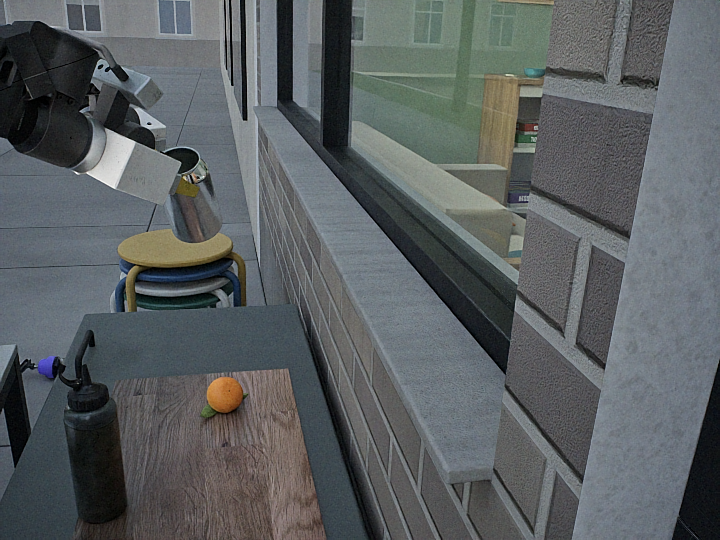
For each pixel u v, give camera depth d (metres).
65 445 0.913
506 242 1.303
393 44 2.905
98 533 0.754
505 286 0.690
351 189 1.215
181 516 0.787
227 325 1.313
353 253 0.875
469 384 0.551
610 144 0.299
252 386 1.086
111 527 0.764
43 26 0.567
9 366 1.075
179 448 0.916
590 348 0.323
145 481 0.845
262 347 1.227
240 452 0.913
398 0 2.844
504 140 2.865
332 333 1.098
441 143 3.116
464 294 0.666
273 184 2.179
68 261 3.159
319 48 2.843
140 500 0.810
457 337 0.638
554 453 0.362
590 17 0.311
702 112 0.273
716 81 0.270
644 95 0.274
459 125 3.104
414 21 2.890
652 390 0.322
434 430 0.483
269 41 2.565
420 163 1.727
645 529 0.357
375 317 0.676
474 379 0.559
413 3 2.862
